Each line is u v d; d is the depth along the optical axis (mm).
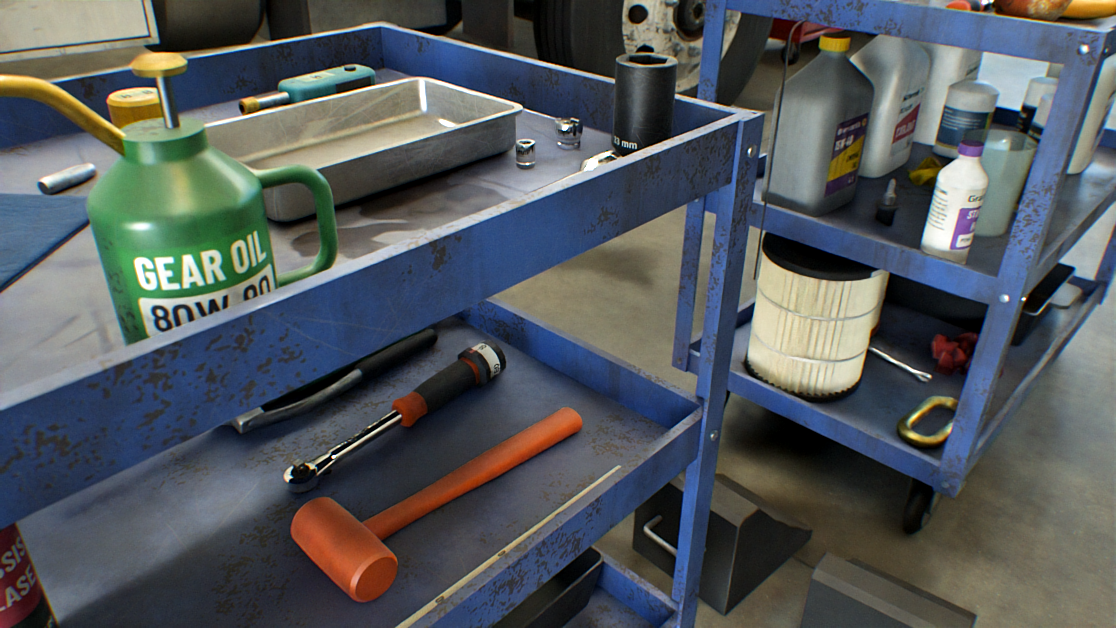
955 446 1324
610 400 1020
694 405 930
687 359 1650
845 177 1468
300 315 466
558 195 595
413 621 714
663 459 872
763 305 1571
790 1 1251
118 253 448
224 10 2225
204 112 917
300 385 484
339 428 965
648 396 976
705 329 897
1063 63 1042
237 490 873
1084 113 1061
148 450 426
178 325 467
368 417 983
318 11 2534
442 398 979
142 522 831
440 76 1021
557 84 896
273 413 950
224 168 466
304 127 799
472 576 758
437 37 1009
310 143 807
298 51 994
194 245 448
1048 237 1409
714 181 750
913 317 1856
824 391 1570
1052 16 1171
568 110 899
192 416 438
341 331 492
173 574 775
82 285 574
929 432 1502
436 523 836
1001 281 1183
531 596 1163
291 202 645
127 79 865
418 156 721
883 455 1428
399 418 947
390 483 886
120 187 444
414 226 666
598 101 866
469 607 698
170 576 773
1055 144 1075
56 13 1848
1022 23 1057
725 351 877
